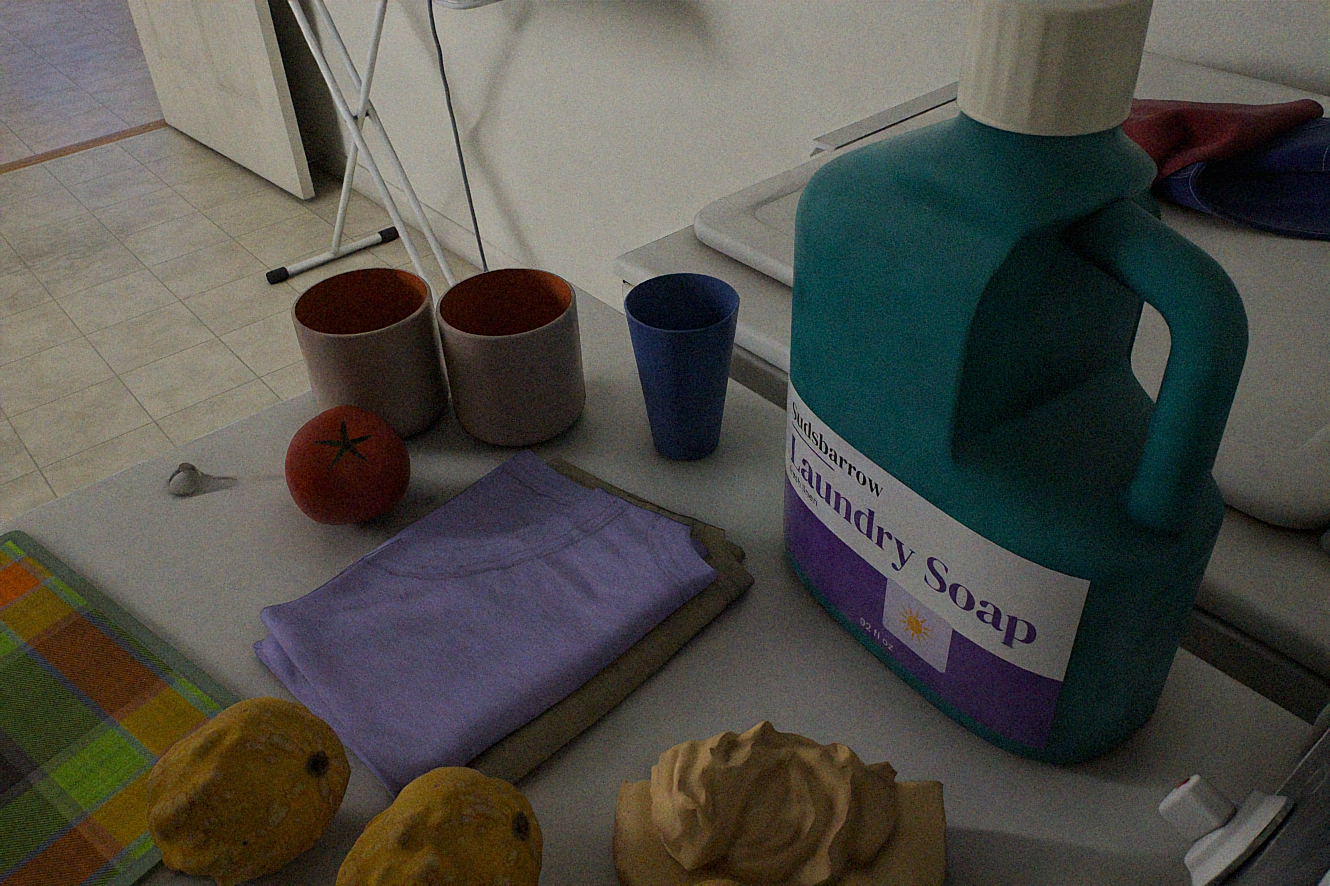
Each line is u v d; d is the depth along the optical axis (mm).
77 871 435
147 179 3249
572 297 627
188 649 533
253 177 3227
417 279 656
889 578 471
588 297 786
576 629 508
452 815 380
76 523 611
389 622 517
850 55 1544
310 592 560
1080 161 362
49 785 468
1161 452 377
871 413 439
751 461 630
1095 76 345
